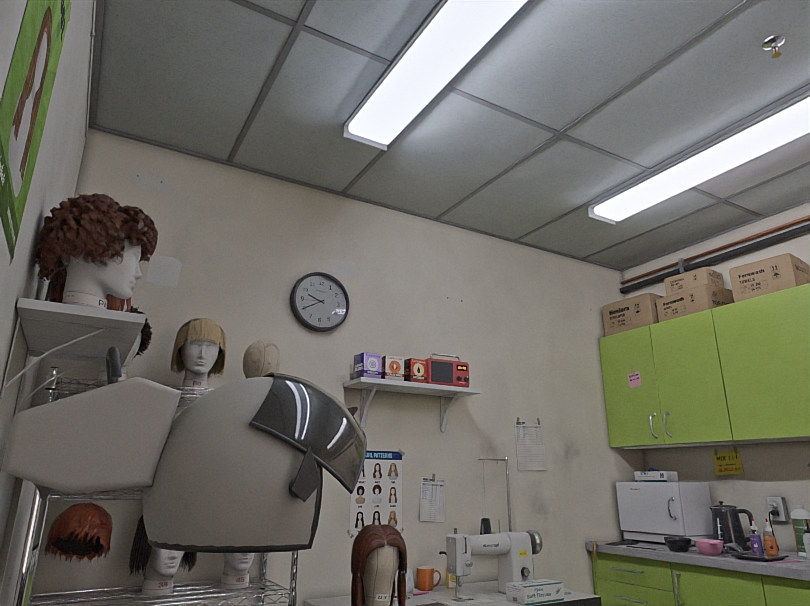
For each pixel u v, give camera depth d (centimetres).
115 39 197.9
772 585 242.6
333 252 292.6
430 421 295.6
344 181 291.0
